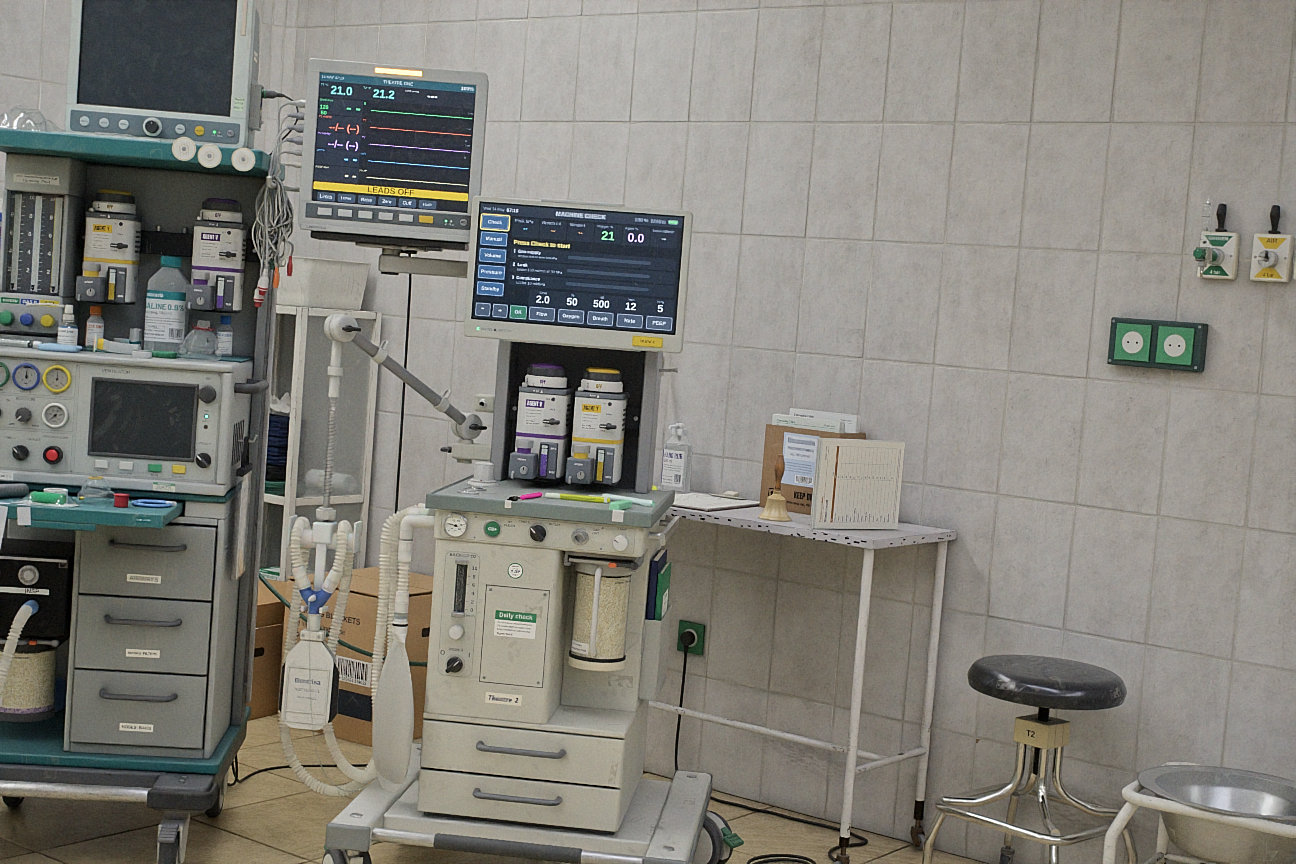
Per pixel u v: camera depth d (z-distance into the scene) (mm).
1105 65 4287
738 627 4917
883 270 4645
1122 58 4262
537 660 3731
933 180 4558
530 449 3984
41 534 4244
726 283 4934
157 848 3811
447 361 5549
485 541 3725
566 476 3962
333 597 5220
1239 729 4106
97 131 4017
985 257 4474
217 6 4027
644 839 3748
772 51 4841
